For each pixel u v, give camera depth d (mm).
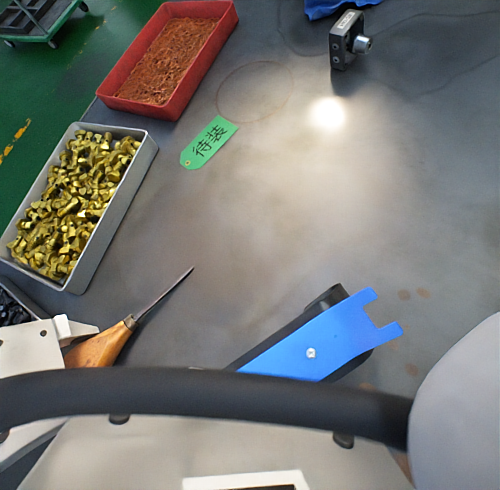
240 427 90
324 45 450
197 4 552
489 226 282
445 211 301
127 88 547
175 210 406
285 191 366
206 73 507
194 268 361
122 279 386
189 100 491
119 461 73
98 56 2320
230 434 87
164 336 337
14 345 266
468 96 344
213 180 408
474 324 255
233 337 314
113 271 395
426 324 266
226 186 397
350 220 327
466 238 284
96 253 399
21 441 236
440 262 283
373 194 331
